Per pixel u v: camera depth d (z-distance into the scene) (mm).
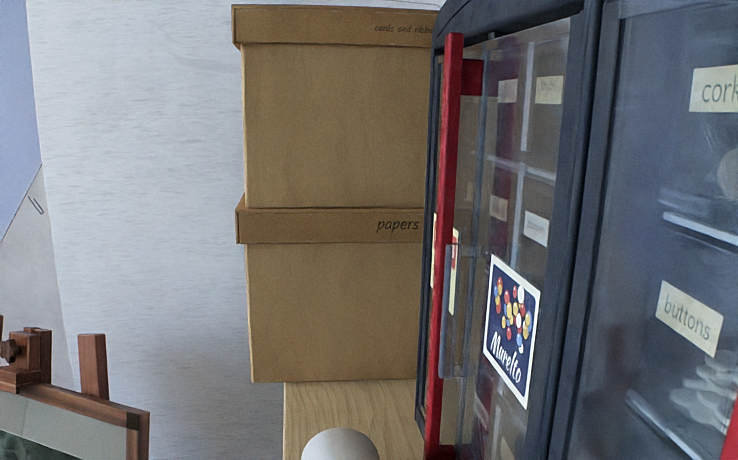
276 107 612
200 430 1507
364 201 663
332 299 706
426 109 631
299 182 646
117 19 1122
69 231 1278
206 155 1254
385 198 665
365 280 701
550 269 298
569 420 279
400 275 704
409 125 636
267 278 687
